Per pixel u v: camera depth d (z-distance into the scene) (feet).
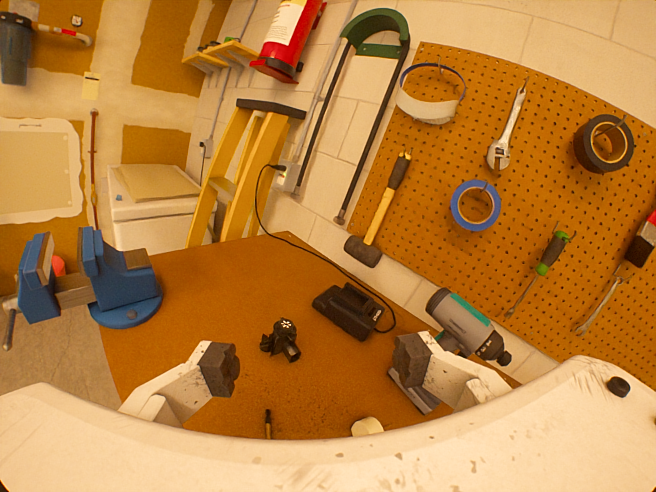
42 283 0.443
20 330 1.584
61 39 1.224
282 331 1.064
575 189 0.979
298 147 2.346
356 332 1.420
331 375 1.109
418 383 0.237
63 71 1.504
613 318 0.842
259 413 0.781
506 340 1.463
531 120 1.077
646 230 0.611
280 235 2.496
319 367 1.135
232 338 1.097
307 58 2.140
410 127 1.640
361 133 1.968
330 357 1.227
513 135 1.184
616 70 0.600
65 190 2.384
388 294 2.083
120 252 0.914
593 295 0.953
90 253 0.632
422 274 1.783
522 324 1.317
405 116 1.642
